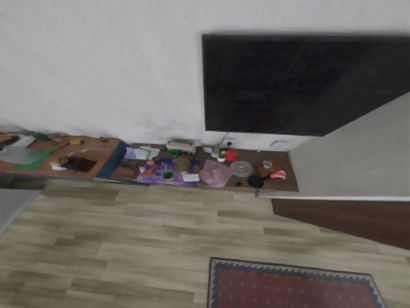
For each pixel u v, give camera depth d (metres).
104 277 1.087
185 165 0.763
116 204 1.455
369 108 0.427
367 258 1.147
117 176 0.858
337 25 0.277
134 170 0.852
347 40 0.258
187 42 0.330
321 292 1.018
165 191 1.543
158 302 0.997
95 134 0.950
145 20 0.294
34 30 0.330
